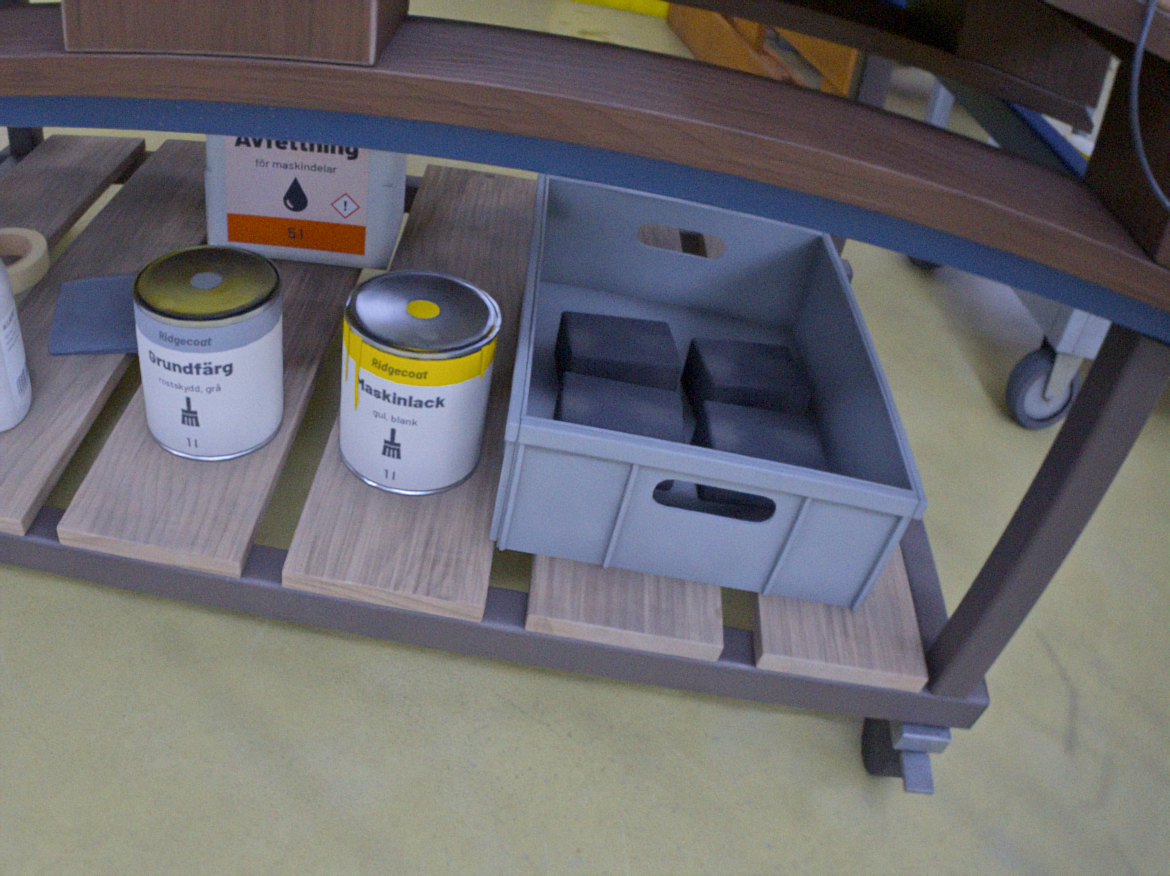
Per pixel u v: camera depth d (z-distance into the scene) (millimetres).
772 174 367
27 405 800
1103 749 723
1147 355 401
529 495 666
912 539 746
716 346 809
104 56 398
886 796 710
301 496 955
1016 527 536
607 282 950
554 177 889
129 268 975
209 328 679
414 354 652
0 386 755
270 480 752
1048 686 783
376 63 386
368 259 962
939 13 577
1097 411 444
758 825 699
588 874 675
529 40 425
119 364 858
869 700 646
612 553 685
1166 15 246
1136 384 415
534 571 691
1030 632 834
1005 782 709
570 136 381
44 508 751
